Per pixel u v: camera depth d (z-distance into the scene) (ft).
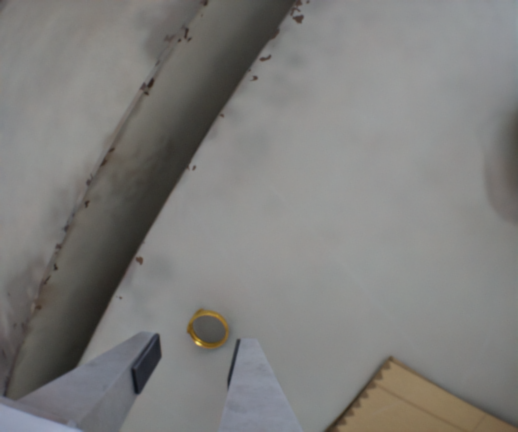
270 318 0.567
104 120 0.619
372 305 0.521
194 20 0.552
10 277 0.674
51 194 0.646
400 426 0.471
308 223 0.562
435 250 0.500
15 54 0.747
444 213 0.500
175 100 0.645
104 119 0.619
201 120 0.759
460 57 0.504
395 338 0.505
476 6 0.495
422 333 0.493
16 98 0.719
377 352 0.511
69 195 0.630
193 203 0.623
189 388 0.597
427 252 0.503
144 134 0.628
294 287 0.560
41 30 0.722
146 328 0.632
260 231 0.584
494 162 0.478
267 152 0.591
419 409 0.465
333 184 0.556
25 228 0.665
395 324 0.508
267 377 0.384
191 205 0.623
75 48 0.669
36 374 0.709
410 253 0.511
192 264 0.614
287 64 0.594
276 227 0.577
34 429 0.179
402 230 0.518
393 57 0.540
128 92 0.608
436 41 0.518
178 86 0.628
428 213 0.508
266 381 0.375
